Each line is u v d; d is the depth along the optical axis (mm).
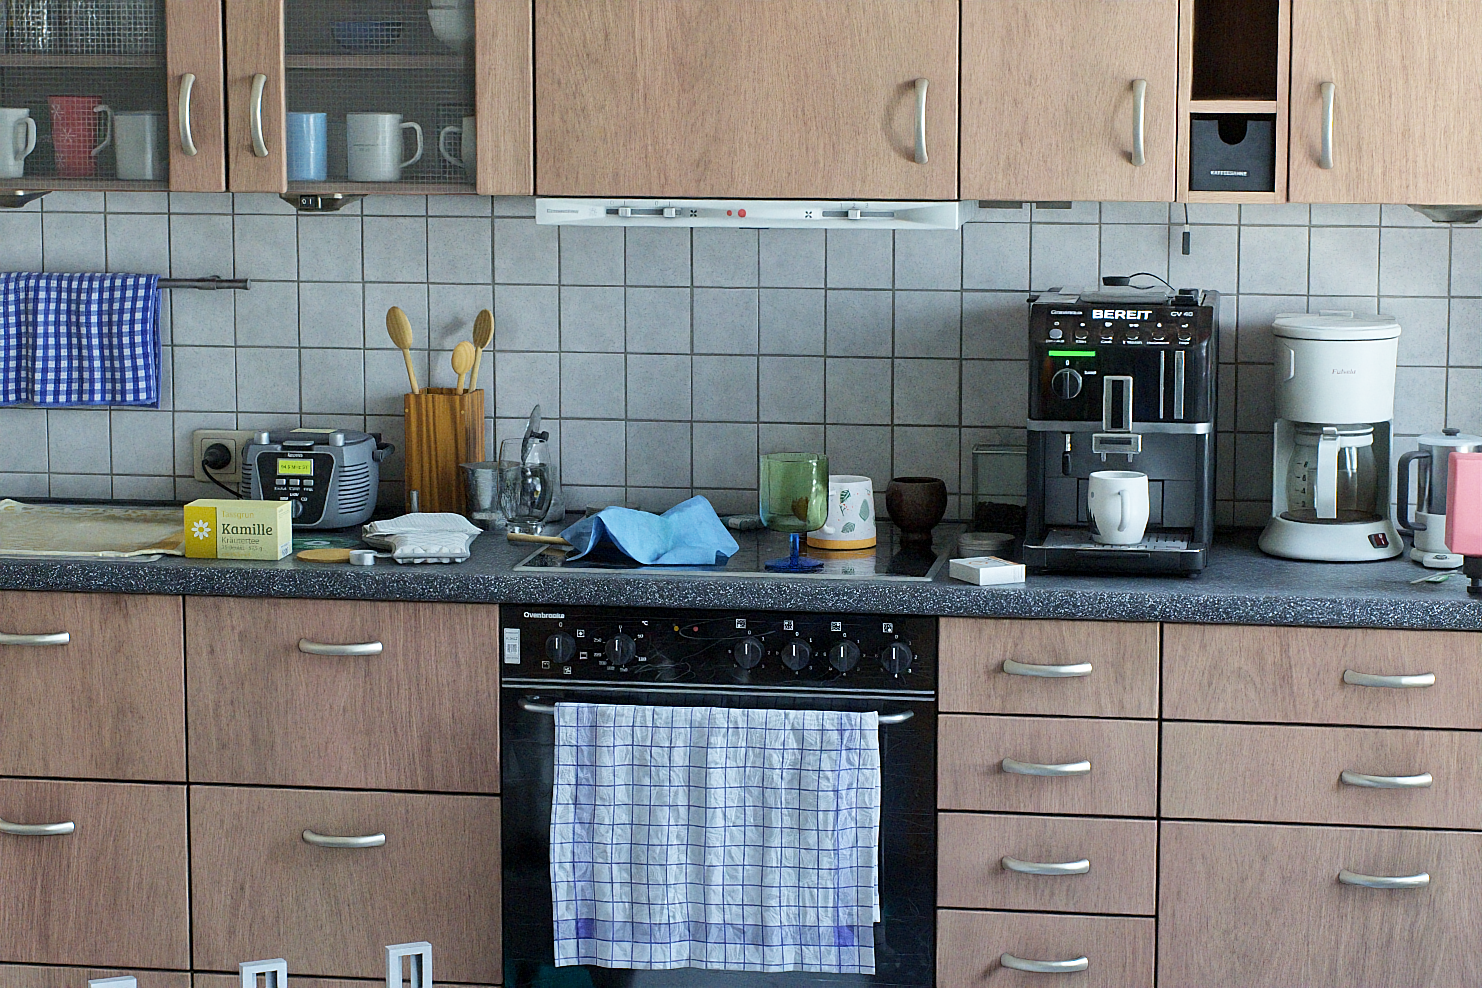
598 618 4976
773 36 5067
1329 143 4940
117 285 5562
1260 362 5357
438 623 5013
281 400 5601
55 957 5172
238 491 5634
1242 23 5273
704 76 5090
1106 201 5048
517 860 5043
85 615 5093
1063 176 5031
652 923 4959
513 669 5006
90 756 5121
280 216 5561
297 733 5068
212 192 5248
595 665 4986
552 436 5541
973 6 5018
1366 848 4853
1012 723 4905
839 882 4916
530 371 5532
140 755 5109
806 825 4907
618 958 4978
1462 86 4929
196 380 5618
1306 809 4859
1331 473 5055
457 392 5432
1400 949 4865
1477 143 4936
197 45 5200
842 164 5077
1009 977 4956
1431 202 4957
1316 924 4878
